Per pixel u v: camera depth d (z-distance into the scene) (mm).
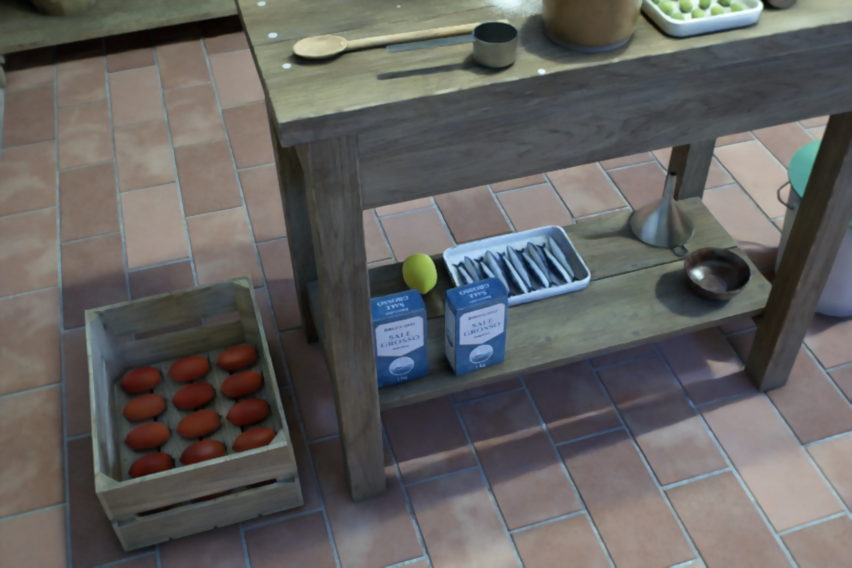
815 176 1417
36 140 2338
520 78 1035
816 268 1506
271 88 1025
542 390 1737
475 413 1700
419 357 1506
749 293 1670
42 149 2310
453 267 1726
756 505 1554
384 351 1470
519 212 2105
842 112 1323
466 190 2164
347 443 1446
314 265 1690
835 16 1125
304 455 1639
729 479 1590
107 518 1552
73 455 1645
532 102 1108
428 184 1146
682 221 1761
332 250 1164
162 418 1686
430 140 1101
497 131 1122
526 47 1080
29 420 1703
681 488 1578
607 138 1183
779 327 1606
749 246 2012
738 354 1792
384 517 1548
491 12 1141
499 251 1756
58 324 1876
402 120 1025
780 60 1180
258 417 1654
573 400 1718
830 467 1602
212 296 1708
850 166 1356
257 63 1076
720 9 1105
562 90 1063
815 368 1762
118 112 2421
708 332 1833
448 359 1554
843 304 1821
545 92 1058
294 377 1768
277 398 1502
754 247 2009
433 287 1694
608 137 1182
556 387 1741
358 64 1058
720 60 1103
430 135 1096
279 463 1462
